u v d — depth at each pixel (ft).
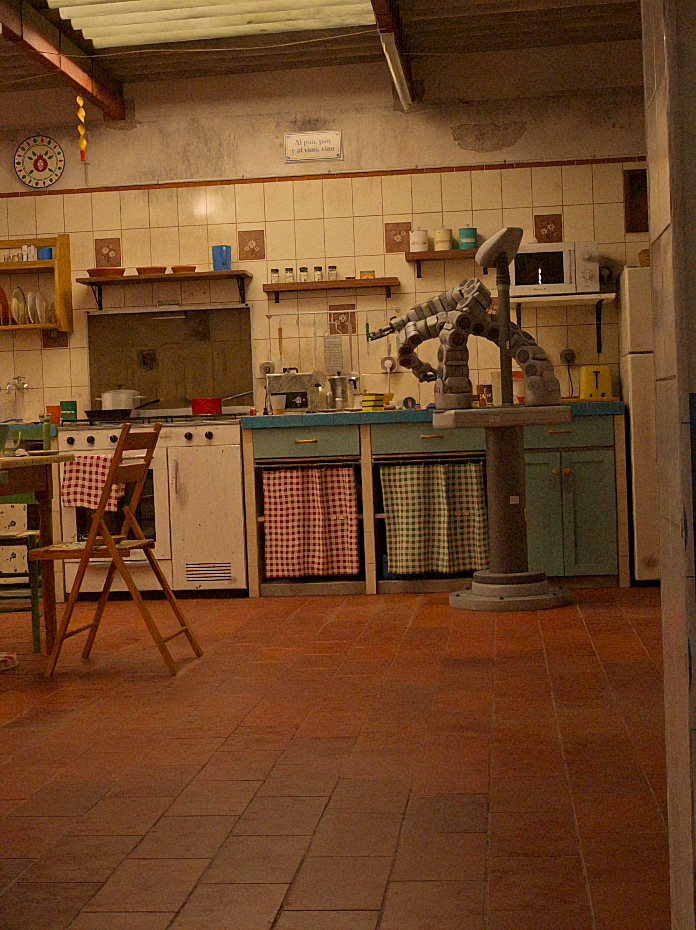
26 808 10.760
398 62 21.433
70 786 11.382
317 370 25.134
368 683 15.375
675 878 7.175
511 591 20.939
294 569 23.365
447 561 23.060
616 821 9.814
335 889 8.616
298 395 23.638
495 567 21.305
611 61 24.438
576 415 24.691
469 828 9.788
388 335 24.959
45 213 25.558
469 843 9.444
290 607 22.048
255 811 10.436
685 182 6.332
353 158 24.951
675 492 6.616
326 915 8.165
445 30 23.357
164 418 24.600
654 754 11.687
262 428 23.326
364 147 24.925
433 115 24.783
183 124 25.245
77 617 21.836
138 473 17.375
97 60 23.962
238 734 13.079
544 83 24.568
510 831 9.681
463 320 21.069
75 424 24.787
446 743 12.388
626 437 23.512
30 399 25.693
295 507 23.394
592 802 10.321
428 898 8.386
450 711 13.740
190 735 13.111
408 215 24.884
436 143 24.793
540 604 20.671
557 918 7.965
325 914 8.183
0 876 9.115
